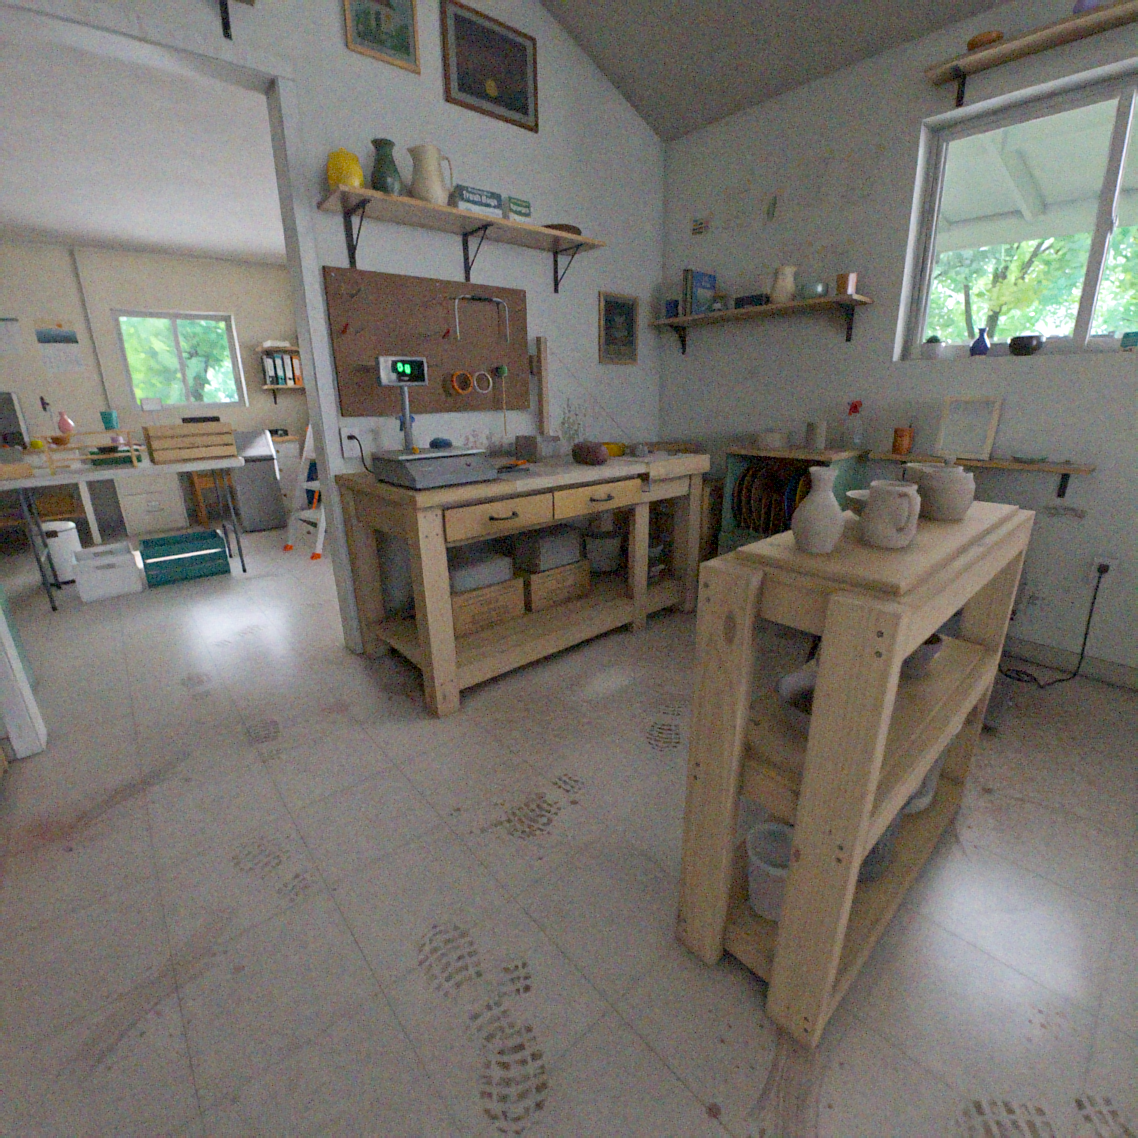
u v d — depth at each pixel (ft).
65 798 4.849
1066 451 6.260
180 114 8.154
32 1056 2.821
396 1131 2.554
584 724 5.912
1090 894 3.668
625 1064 2.825
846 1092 2.658
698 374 9.901
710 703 2.863
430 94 6.659
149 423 16.394
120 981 3.249
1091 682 6.413
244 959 3.407
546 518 6.419
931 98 6.446
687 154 9.086
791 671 6.923
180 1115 2.595
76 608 9.622
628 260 9.416
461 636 6.871
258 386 18.138
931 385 7.179
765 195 8.265
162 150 9.295
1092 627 6.411
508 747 5.547
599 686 6.680
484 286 7.657
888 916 3.402
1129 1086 2.575
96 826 4.518
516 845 4.311
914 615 2.156
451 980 3.281
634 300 9.665
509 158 7.550
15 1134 2.478
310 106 5.860
